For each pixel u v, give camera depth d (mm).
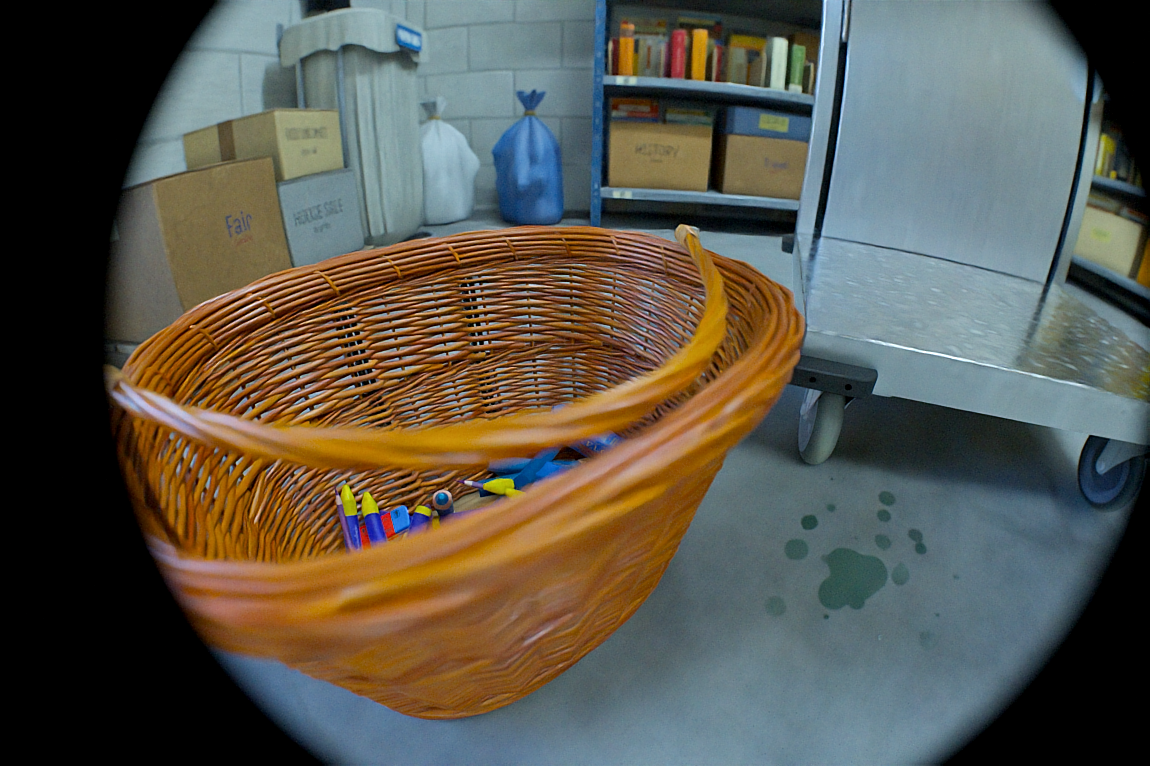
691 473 122
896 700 217
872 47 545
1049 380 266
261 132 605
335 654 68
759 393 146
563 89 1736
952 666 231
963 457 468
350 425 296
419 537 84
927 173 594
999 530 351
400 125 1092
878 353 319
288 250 699
